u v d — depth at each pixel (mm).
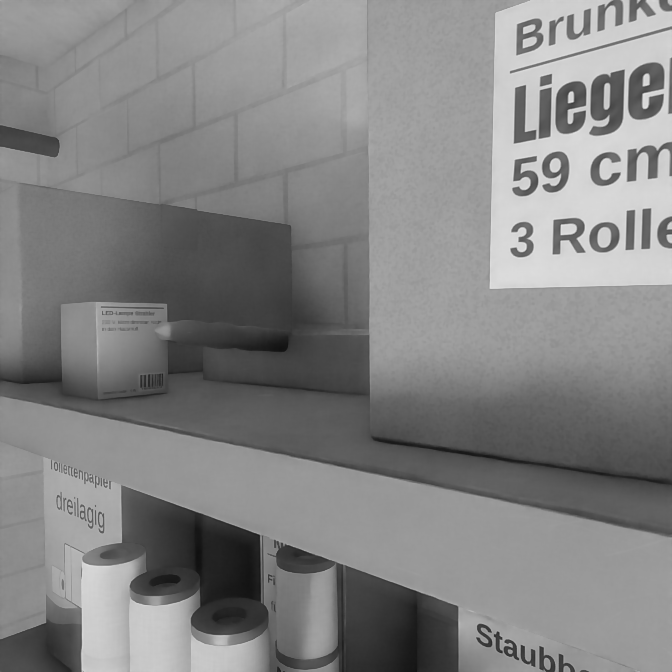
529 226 227
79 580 800
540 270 224
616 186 206
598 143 210
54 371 603
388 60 269
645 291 201
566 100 217
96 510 765
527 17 226
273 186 953
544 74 222
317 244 890
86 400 446
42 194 594
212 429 314
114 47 1302
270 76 952
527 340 229
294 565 563
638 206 202
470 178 243
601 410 211
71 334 469
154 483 334
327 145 870
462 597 200
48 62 1515
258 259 790
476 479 208
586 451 215
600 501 181
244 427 319
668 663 157
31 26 1335
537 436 227
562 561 176
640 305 202
